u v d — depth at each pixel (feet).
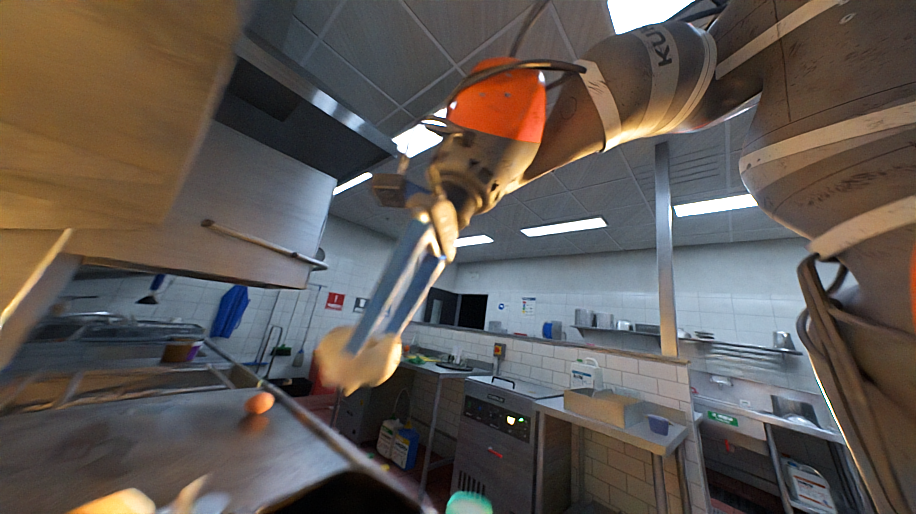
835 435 8.757
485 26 5.351
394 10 5.343
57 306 5.273
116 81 1.100
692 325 12.935
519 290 19.332
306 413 3.077
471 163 1.031
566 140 1.383
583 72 1.183
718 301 12.630
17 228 2.939
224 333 12.785
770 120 1.208
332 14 5.606
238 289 13.249
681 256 13.900
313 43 6.238
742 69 1.338
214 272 3.742
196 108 1.153
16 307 2.951
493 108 1.071
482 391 6.617
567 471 6.471
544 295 18.002
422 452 9.316
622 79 1.152
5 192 2.800
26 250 2.953
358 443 9.052
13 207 2.812
